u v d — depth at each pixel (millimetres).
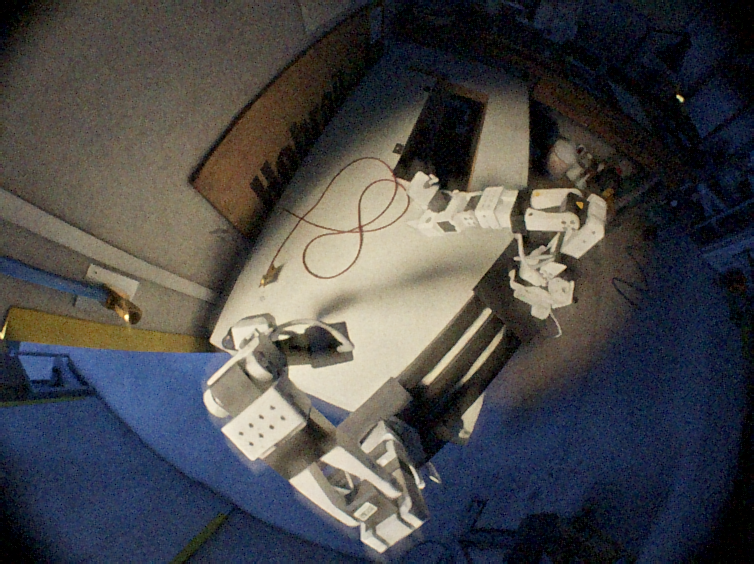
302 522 912
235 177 410
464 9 812
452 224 354
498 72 712
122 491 579
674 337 1151
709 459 801
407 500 146
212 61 249
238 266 545
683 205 961
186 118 264
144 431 998
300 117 522
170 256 336
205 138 316
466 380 434
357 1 472
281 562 673
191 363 1134
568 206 223
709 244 1277
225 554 590
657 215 1133
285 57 383
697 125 681
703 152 494
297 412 137
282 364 179
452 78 680
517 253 466
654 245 1343
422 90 652
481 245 509
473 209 326
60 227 142
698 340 1129
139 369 1104
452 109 1403
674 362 1096
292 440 137
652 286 1268
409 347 452
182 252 361
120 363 1104
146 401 1053
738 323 1129
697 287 1266
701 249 1370
